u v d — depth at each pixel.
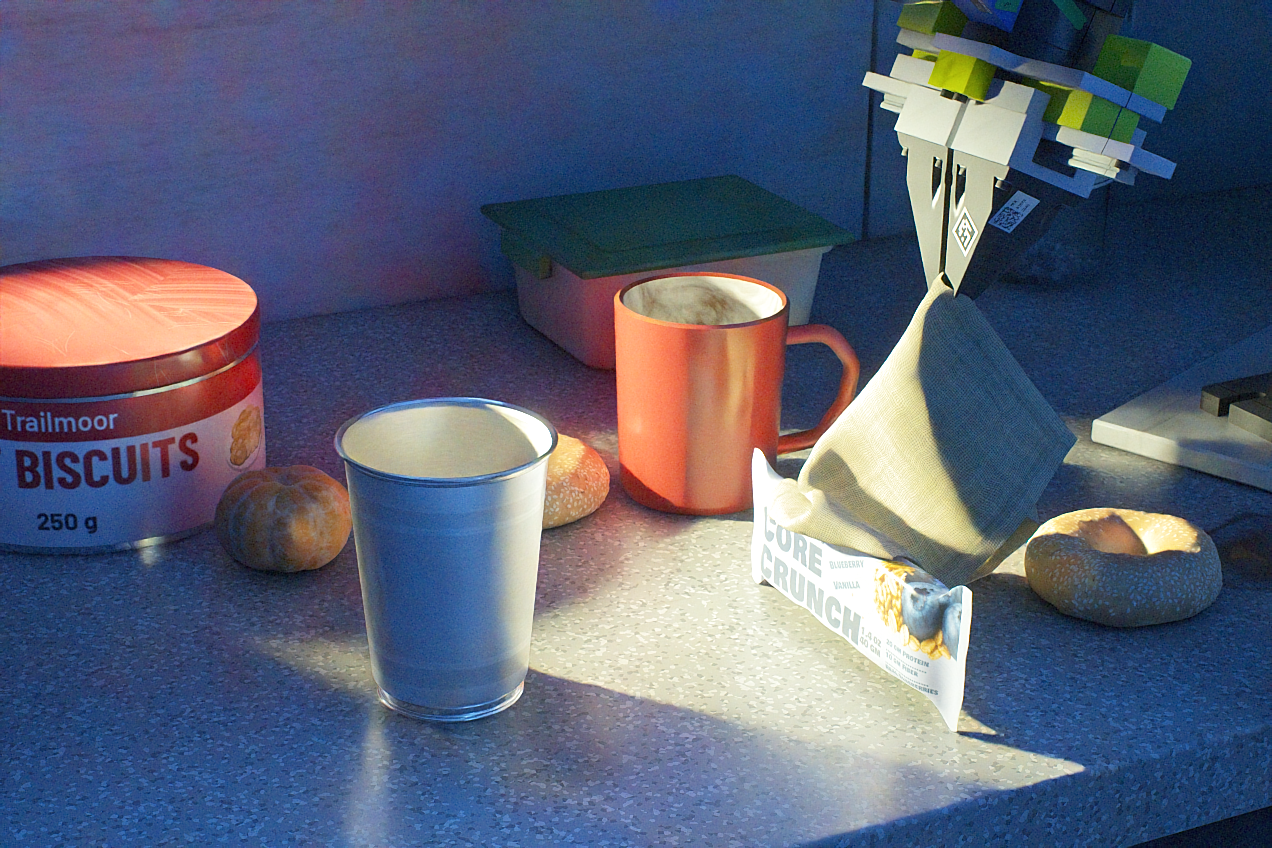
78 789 0.847
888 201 1.508
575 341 1.269
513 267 1.398
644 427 1.076
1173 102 0.870
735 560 1.040
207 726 0.892
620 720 0.901
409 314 1.349
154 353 1.017
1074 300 1.392
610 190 1.358
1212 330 1.345
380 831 0.823
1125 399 1.237
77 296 1.088
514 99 1.361
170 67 1.261
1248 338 1.293
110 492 1.025
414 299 1.375
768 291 1.102
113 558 1.032
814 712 0.910
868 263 1.455
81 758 0.868
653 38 1.390
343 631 0.969
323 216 1.331
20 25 1.217
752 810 0.840
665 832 0.825
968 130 0.907
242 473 1.024
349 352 1.287
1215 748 0.897
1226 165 1.629
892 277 1.429
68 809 0.834
